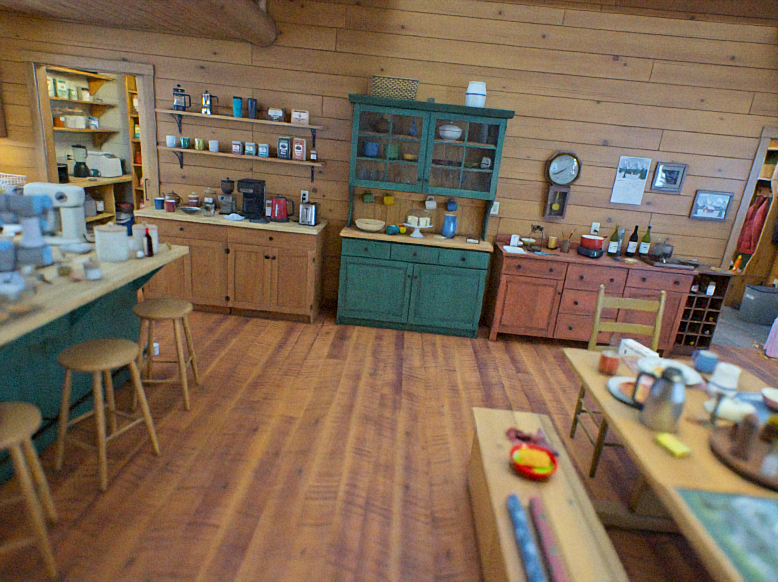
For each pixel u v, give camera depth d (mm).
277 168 4639
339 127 4508
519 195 4633
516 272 4369
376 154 4378
